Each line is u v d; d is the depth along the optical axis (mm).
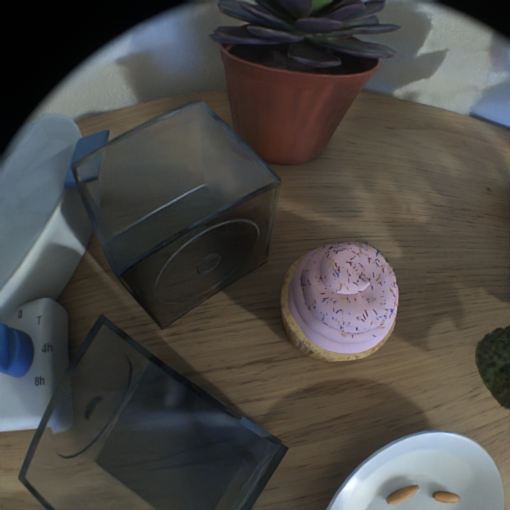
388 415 187
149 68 182
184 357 171
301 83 130
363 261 144
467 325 214
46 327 130
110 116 199
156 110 208
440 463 177
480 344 194
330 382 185
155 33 145
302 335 155
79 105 183
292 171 215
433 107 283
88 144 130
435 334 206
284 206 206
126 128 198
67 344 152
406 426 188
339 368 188
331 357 155
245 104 155
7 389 115
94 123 194
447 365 203
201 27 157
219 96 224
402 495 165
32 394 119
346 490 153
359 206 218
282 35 96
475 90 265
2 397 113
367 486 165
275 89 136
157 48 163
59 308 145
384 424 185
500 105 285
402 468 173
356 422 182
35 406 118
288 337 184
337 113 168
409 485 172
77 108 185
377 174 230
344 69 149
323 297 141
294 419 176
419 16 165
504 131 312
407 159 243
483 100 281
